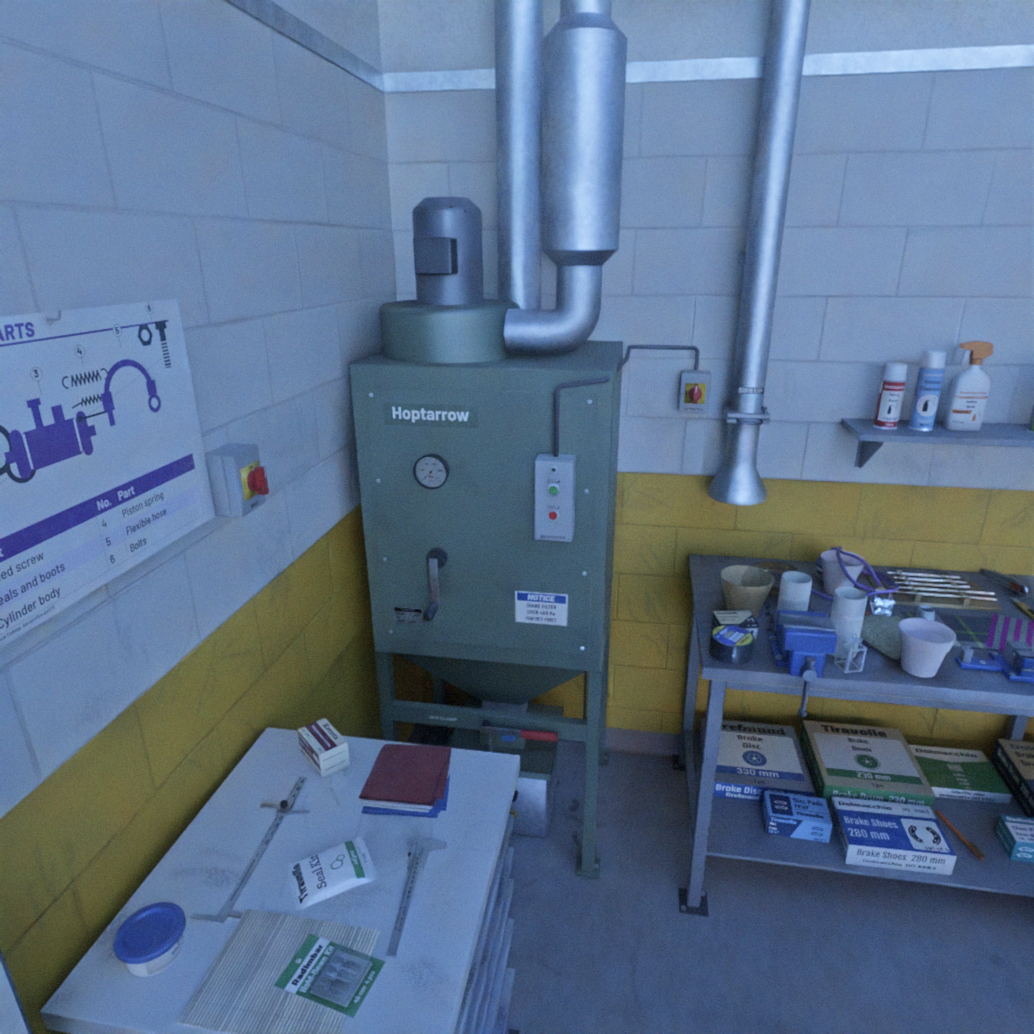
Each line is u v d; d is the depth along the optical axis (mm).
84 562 1080
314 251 1793
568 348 1868
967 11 1875
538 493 1802
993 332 2134
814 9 1928
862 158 2032
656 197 2157
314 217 1782
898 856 2085
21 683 996
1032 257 2048
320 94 1777
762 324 2089
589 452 1813
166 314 1235
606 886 2274
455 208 1813
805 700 1766
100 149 1084
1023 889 2035
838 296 2170
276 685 1725
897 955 2049
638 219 2188
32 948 1041
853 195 2068
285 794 1428
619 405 2254
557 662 2057
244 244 1482
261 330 1566
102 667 1149
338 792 1433
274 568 1683
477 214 1862
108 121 1096
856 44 1940
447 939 1127
